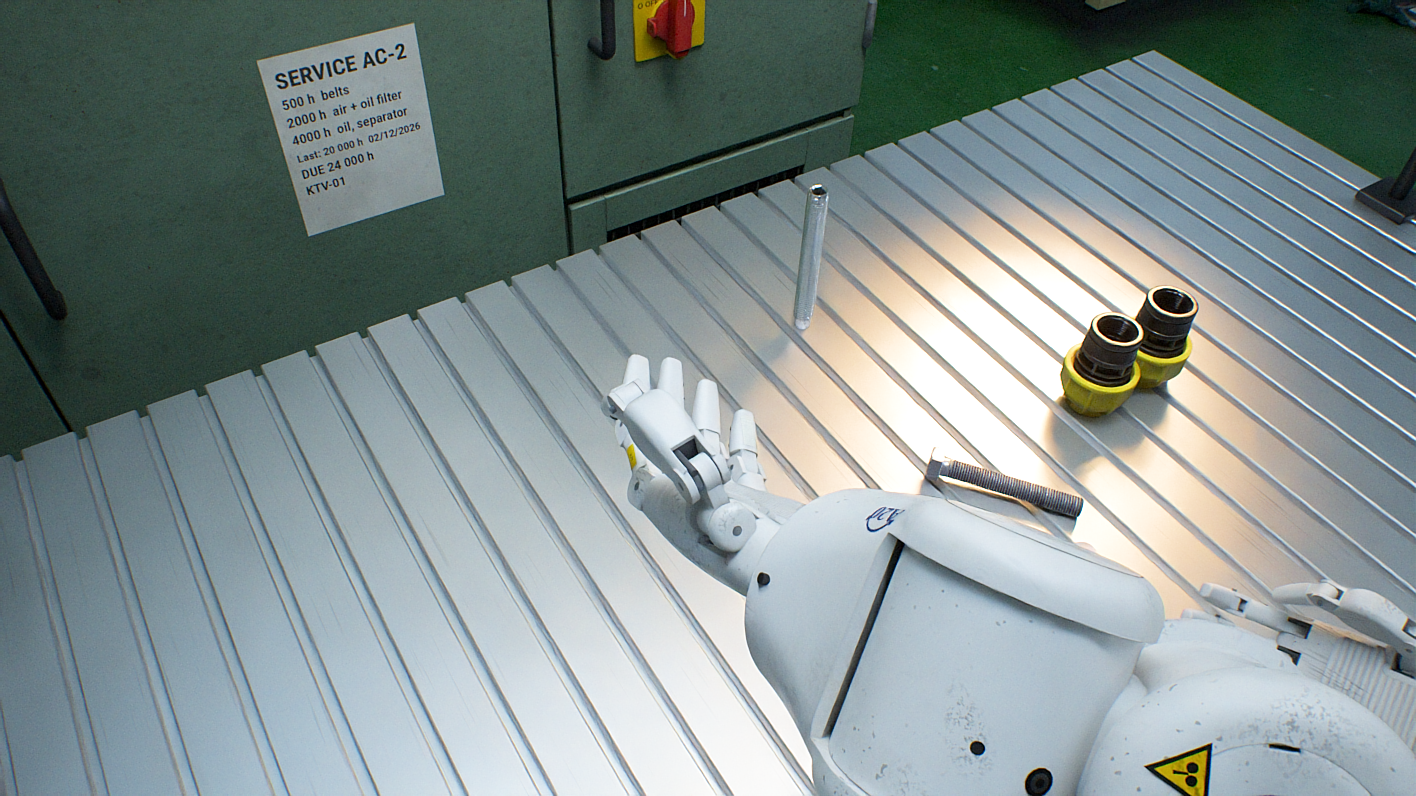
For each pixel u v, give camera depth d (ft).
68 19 2.882
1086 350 3.126
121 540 2.840
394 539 2.868
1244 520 2.998
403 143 3.658
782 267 3.737
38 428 3.603
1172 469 3.121
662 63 4.032
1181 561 2.894
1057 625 0.926
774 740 2.547
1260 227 3.948
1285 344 3.509
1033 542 0.948
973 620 0.945
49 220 3.190
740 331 3.475
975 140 4.295
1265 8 10.555
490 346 3.394
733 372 3.344
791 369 3.361
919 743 0.953
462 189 3.909
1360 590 2.162
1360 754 0.835
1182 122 4.434
